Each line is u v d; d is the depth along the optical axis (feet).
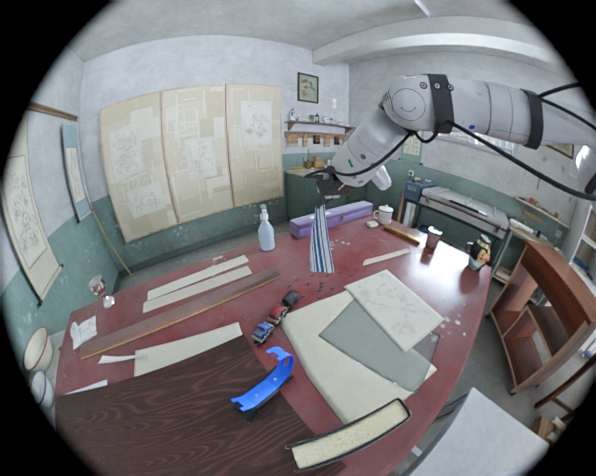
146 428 0.591
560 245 2.763
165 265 6.638
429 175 7.424
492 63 2.474
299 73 6.751
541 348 2.286
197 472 0.449
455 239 7.276
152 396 0.859
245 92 5.899
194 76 4.435
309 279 2.319
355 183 0.991
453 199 5.161
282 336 1.613
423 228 8.602
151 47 2.526
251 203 8.512
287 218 10.363
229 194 7.656
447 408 1.048
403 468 1.434
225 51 4.467
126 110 3.352
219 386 1.116
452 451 0.514
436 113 0.437
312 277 2.352
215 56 4.388
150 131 4.419
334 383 1.216
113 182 4.194
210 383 1.122
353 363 1.364
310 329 1.686
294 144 8.428
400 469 1.432
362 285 2.208
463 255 2.738
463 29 1.609
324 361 1.394
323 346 1.524
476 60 2.964
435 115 0.445
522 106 0.215
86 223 3.425
